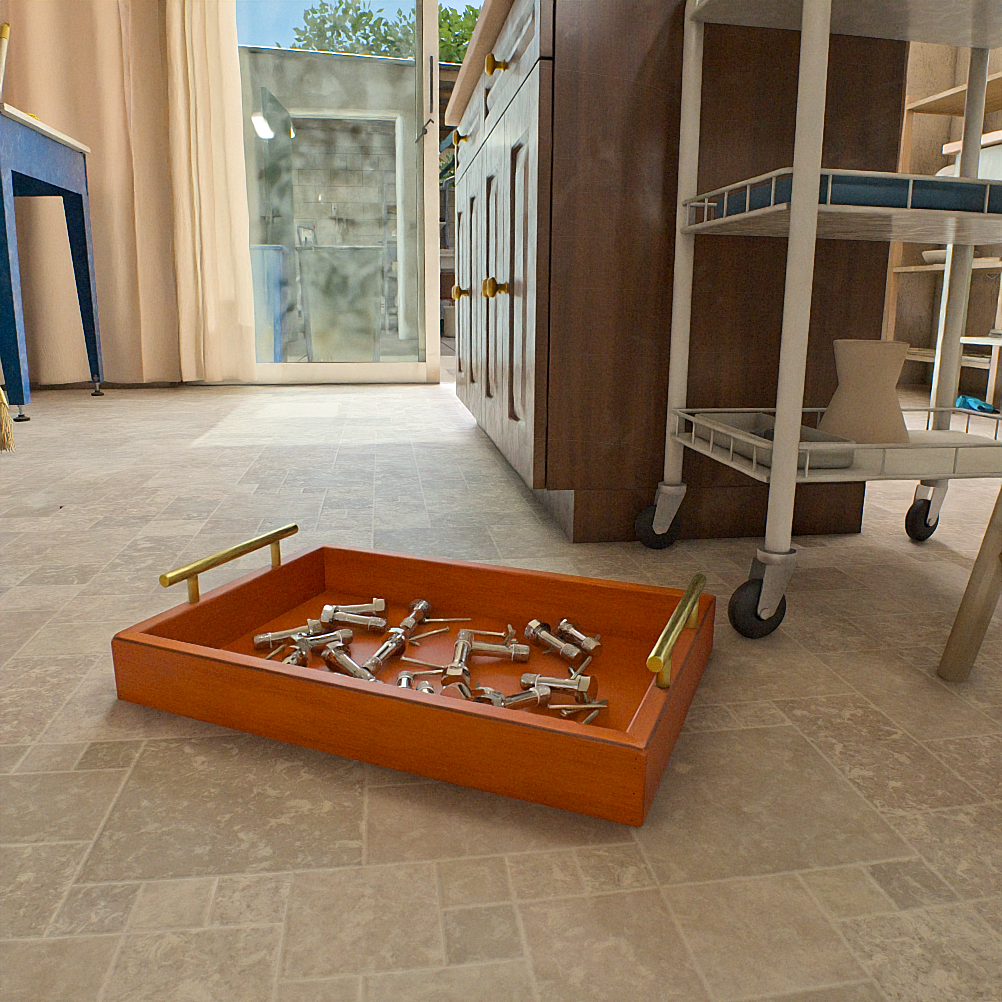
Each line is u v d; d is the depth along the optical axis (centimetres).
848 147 112.5
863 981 41.4
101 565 107.7
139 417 247.7
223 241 322.3
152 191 311.6
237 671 65.1
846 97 110.9
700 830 54.2
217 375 323.3
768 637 86.3
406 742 60.2
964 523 132.6
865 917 46.0
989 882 48.6
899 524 131.7
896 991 40.7
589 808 55.6
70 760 61.4
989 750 63.7
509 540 121.2
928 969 42.0
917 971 41.9
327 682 62.1
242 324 322.1
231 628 82.5
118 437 210.4
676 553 115.5
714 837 53.4
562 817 55.6
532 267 113.0
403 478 163.3
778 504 82.7
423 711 59.1
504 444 143.7
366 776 60.3
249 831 53.6
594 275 111.5
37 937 43.7
